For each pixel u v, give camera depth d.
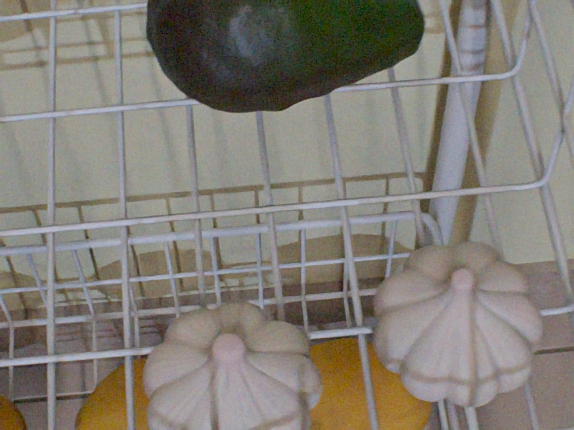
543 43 0.428
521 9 0.618
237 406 0.364
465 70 0.598
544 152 0.731
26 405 0.870
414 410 0.688
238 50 0.417
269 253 0.799
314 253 0.805
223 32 0.415
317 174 0.727
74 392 0.876
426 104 0.679
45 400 0.874
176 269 0.804
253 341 0.371
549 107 0.693
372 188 0.746
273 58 0.420
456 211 0.778
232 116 0.671
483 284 0.380
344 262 0.741
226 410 0.364
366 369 0.410
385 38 0.441
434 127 0.699
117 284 0.813
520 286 0.388
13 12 0.582
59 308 0.829
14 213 0.729
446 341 0.376
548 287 0.860
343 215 0.442
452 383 0.380
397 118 0.465
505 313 0.380
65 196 0.720
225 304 0.389
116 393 0.687
